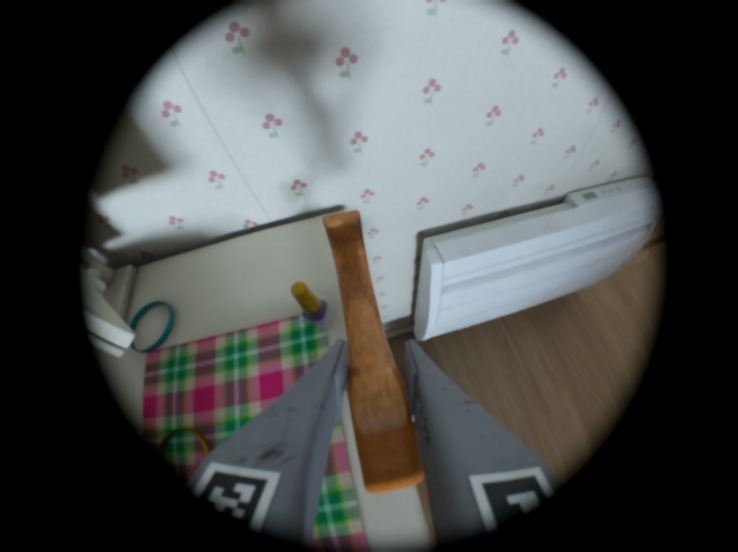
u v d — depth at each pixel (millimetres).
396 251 518
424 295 537
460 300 533
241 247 348
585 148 392
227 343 274
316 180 332
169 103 210
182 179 279
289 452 53
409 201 407
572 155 401
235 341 274
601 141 385
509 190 442
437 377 86
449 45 231
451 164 364
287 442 55
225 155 272
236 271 328
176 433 225
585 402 803
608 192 476
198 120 232
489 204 463
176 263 346
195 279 328
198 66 193
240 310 298
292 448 54
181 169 269
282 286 309
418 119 294
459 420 63
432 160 350
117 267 358
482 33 224
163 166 259
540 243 453
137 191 271
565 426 774
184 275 333
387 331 951
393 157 331
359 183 353
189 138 244
